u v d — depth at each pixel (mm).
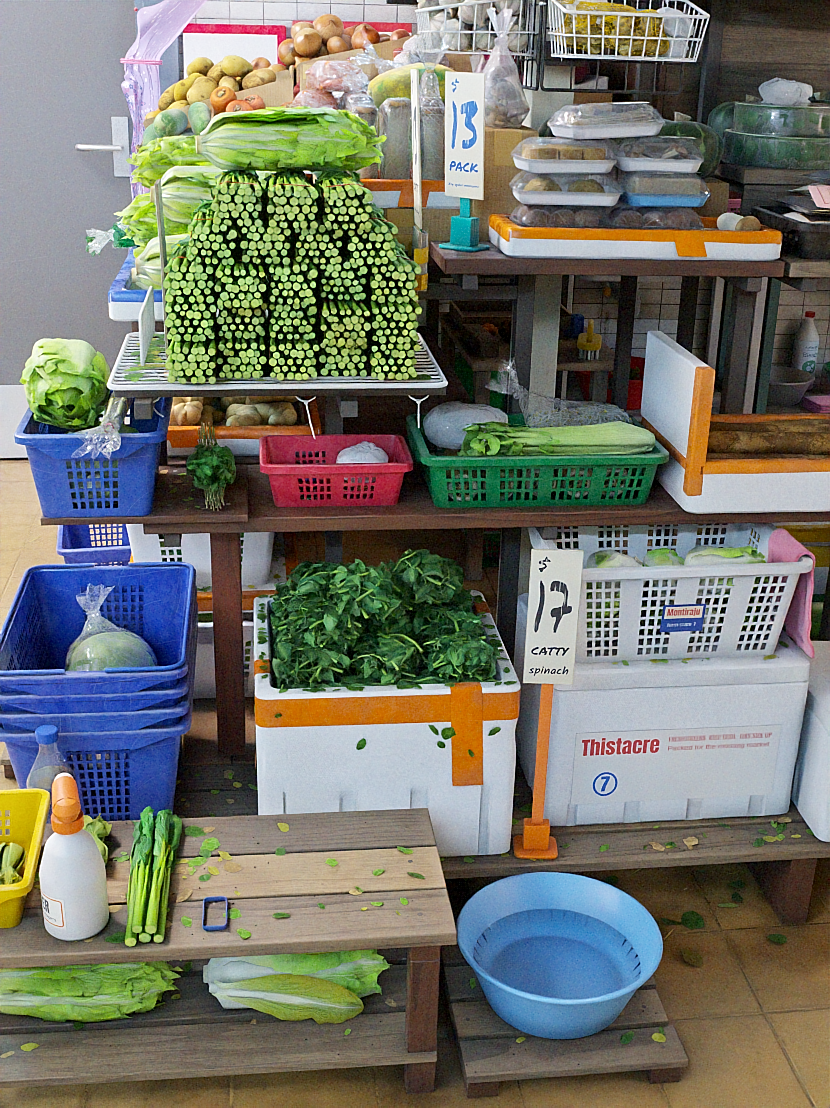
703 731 2118
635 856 2083
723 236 2055
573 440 2074
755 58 2704
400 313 1844
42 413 1984
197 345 1825
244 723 2321
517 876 2015
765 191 2284
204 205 1975
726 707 2107
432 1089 1798
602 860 2071
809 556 2077
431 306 3361
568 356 3006
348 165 1973
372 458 2111
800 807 2200
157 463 2046
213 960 1832
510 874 2055
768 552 2164
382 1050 1771
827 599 2487
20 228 4101
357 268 1861
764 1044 1903
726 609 2067
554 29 2179
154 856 1790
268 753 1956
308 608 1976
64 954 1630
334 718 1947
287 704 1929
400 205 2170
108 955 1638
